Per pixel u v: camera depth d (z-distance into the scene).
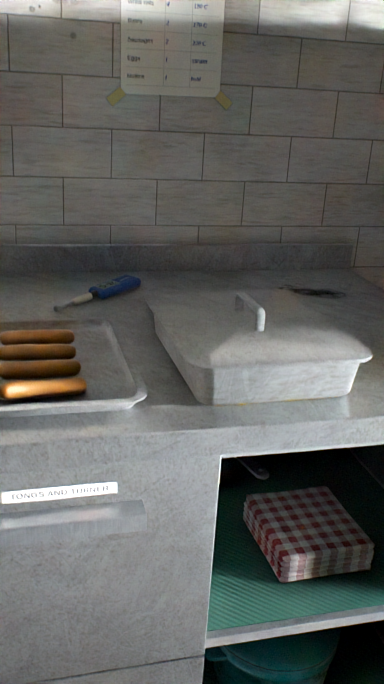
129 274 1.466
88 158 1.394
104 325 1.124
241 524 1.309
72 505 0.847
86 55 1.322
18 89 1.314
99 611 0.919
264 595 1.130
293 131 1.481
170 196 1.466
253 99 1.434
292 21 1.396
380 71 1.481
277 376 0.890
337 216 1.582
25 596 0.880
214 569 1.183
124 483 0.854
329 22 1.415
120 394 0.907
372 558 1.196
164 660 0.983
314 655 1.255
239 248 1.529
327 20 1.412
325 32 1.420
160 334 1.077
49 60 1.309
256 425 0.850
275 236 1.562
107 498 0.856
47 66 1.312
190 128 1.424
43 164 1.377
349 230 1.603
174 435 0.823
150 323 1.180
